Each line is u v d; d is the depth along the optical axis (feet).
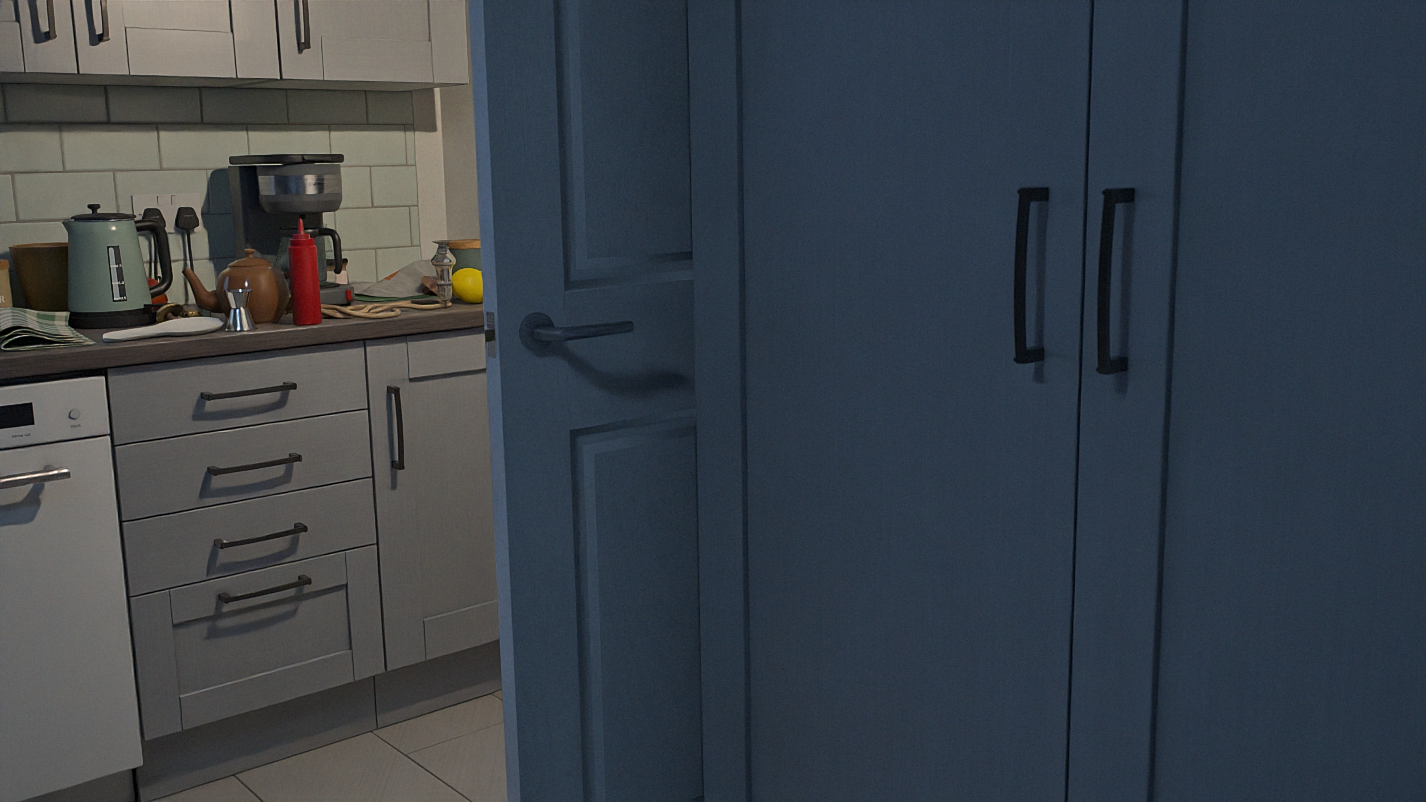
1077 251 4.196
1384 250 3.511
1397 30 3.415
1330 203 3.603
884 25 4.729
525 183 5.523
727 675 5.858
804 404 5.302
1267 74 3.690
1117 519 4.211
